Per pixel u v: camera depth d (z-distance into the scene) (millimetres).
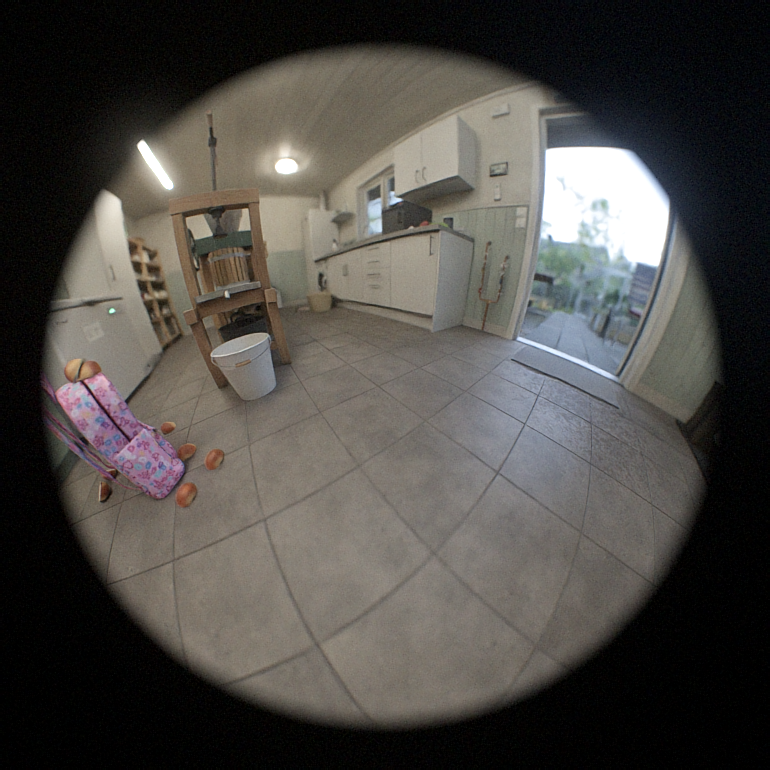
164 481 324
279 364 1078
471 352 1188
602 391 741
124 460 221
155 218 1197
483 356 1134
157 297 1563
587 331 2374
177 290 2035
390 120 912
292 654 127
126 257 720
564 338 1705
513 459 480
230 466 463
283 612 190
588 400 689
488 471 458
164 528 250
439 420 648
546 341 1521
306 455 524
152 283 1538
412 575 267
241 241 995
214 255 768
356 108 734
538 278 2944
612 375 916
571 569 197
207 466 431
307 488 433
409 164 1123
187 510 315
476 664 108
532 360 1085
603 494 307
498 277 1349
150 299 1382
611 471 355
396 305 1791
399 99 632
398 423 642
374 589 245
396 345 1289
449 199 1312
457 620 183
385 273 1729
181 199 389
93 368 175
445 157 883
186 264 575
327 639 161
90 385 162
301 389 834
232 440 554
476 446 538
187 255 557
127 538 175
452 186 1113
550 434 543
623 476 323
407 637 168
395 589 246
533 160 614
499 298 1425
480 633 154
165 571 169
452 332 1581
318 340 1437
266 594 211
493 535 313
